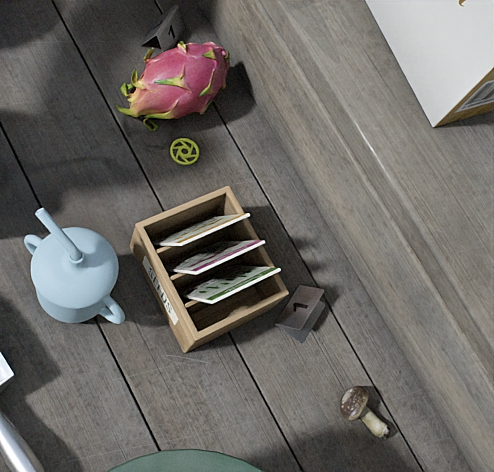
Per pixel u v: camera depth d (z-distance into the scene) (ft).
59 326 2.113
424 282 2.100
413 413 2.309
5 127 2.304
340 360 2.311
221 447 2.107
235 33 2.520
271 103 2.491
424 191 1.358
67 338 2.106
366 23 1.480
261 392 2.208
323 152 2.313
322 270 2.416
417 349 2.283
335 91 1.395
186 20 2.655
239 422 2.149
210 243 2.304
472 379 2.080
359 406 2.155
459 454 2.299
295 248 2.435
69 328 2.119
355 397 2.179
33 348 2.070
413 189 1.353
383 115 1.401
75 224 2.244
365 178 2.168
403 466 2.234
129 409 2.078
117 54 2.519
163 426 2.085
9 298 2.105
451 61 1.313
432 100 1.395
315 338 2.316
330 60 1.417
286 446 2.159
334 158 2.268
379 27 1.485
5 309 2.090
